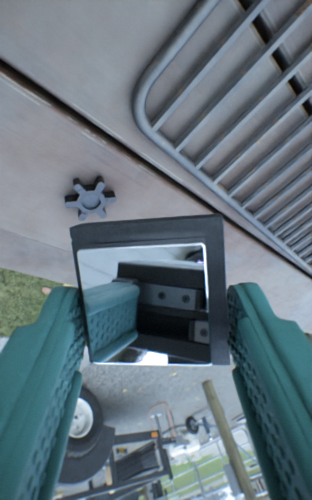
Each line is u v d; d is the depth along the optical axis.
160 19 0.207
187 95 0.251
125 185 0.298
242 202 0.356
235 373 0.100
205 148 0.295
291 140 0.304
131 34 0.209
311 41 0.248
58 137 0.245
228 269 0.470
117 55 0.215
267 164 0.319
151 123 0.251
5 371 0.072
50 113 0.230
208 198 0.346
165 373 2.950
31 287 1.473
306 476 0.053
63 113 0.235
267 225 0.397
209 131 0.282
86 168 0.272
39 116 0.229
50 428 0.076
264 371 0.074
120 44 0.211
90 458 2.218
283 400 0.066
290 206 0.383
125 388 2.927
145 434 2.858
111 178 0.288
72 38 0.201
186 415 4.622
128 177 0.292
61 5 0.187
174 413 4.293
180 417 4.600
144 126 0.247
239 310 0.101
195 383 3.481
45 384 0.070
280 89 0.272
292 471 0.063
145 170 0.294
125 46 0.213
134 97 0.231
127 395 3.100
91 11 0.193
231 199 0.341
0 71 0.204
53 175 0.268
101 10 0.194
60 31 0.196
